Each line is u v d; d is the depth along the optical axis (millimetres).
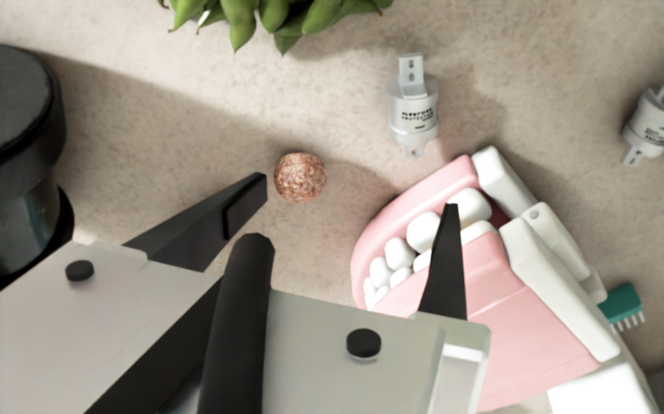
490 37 289
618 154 347
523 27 285
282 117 321
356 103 316
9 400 77
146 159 338
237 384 69
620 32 287
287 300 103
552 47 293
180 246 156
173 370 81
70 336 91
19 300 100
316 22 248
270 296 104
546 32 287
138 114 315
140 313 98
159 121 319
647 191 370
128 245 147
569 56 297
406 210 347
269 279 96
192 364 83
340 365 87
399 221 348
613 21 282
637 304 425
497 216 372
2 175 223
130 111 313
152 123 320
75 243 119
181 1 239
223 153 337
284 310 100
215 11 254
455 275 139
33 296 101
